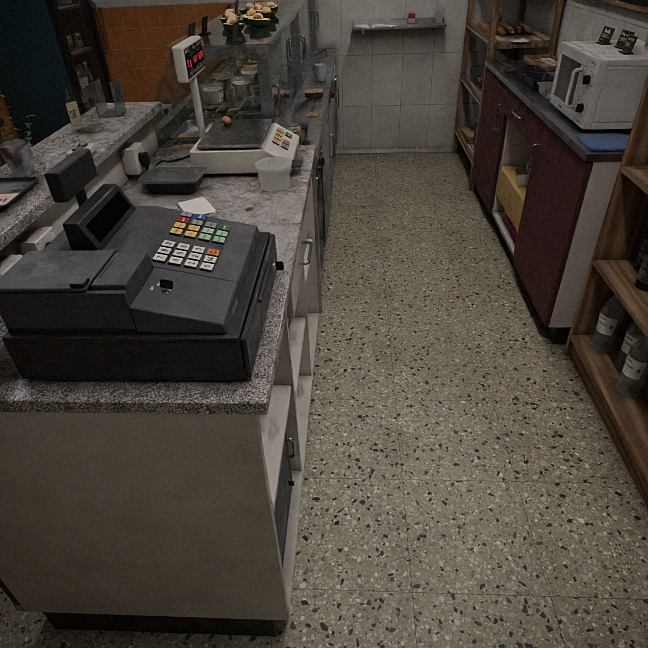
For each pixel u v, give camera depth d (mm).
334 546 1663
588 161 1924
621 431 1862
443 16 4086
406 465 1908
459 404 2147
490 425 2049
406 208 3724
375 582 1565
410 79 4367
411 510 1758
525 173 3059
